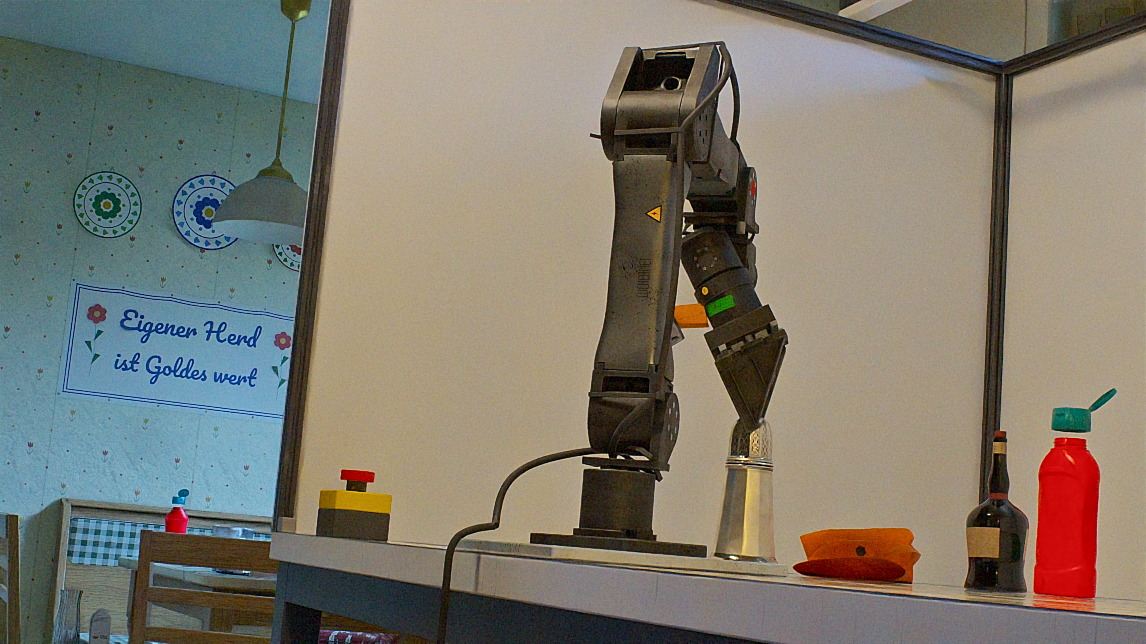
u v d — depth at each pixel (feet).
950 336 7.476
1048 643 2.037
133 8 16.126
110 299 17.753
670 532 6.677
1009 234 7.611
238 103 18.756
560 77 6.663
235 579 12.847
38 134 17.528
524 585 3.641
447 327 6.312
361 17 6.282
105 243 17.798
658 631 3.083
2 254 17.209
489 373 6.374
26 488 17.104
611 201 6.713
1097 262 7.019
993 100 7.757
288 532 5.804
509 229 6.482
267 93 18.944
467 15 6.496
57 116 17.654
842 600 2.476
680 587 2.962
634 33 6.852
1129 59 7.003
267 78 18.303
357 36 6.266
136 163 18.064
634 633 3.174
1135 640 1.898
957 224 7.567
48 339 17.376
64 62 17.749
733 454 4.894
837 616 2.482
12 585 13.527
